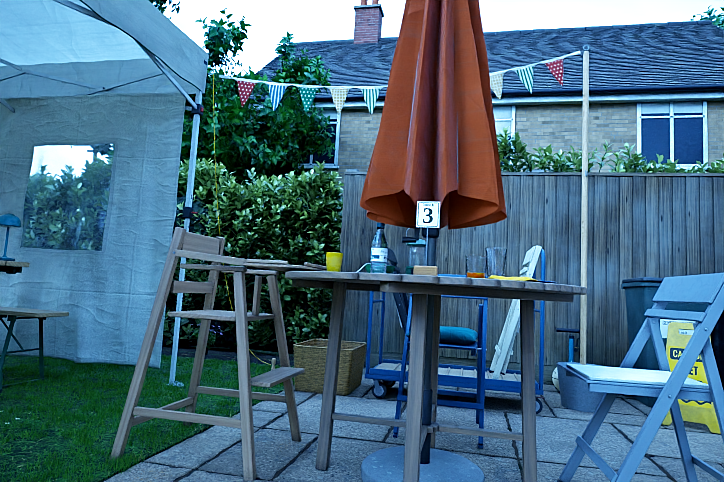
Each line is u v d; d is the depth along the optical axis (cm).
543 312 303.8
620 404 347.7
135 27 276.6
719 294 150.4
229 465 189.5
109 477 172.8
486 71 189.0
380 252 191.1
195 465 187.4
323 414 191.4
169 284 198.7
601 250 417.0
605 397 188.7
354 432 242.7
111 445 203.7
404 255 450.5
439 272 442.4
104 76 370.3
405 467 146.9
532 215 431.2
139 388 191.8
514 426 271.2
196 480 173.5
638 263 409.8
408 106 186.8
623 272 411.3
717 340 355.7
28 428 219.7
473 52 184.0
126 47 354.5
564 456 223.4
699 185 406.9
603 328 410.1
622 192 418.3
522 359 178.9
